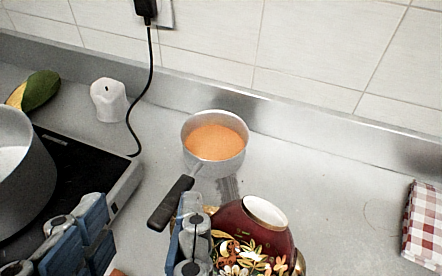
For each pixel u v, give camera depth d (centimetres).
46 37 65.7
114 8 53.8
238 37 49.6
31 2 59.6
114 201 43.5
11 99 57.9
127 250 43.5
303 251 44.7
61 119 61.7
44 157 39.6
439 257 42.3
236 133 57.8
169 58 58.0
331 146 57.2
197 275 11.1
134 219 47.0
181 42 54.3
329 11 41.6
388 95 47.8
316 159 57.5
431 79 43.6
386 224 48.5
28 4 60.3
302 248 45.0
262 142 59.9
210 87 56.9
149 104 66.3
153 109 65.2
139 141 57.5
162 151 57.0
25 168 34.9
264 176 54.1
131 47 59.3
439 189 51.4
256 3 44.4
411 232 45.3
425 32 39.3
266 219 35.3
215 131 57.9
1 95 66.0
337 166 56.6
